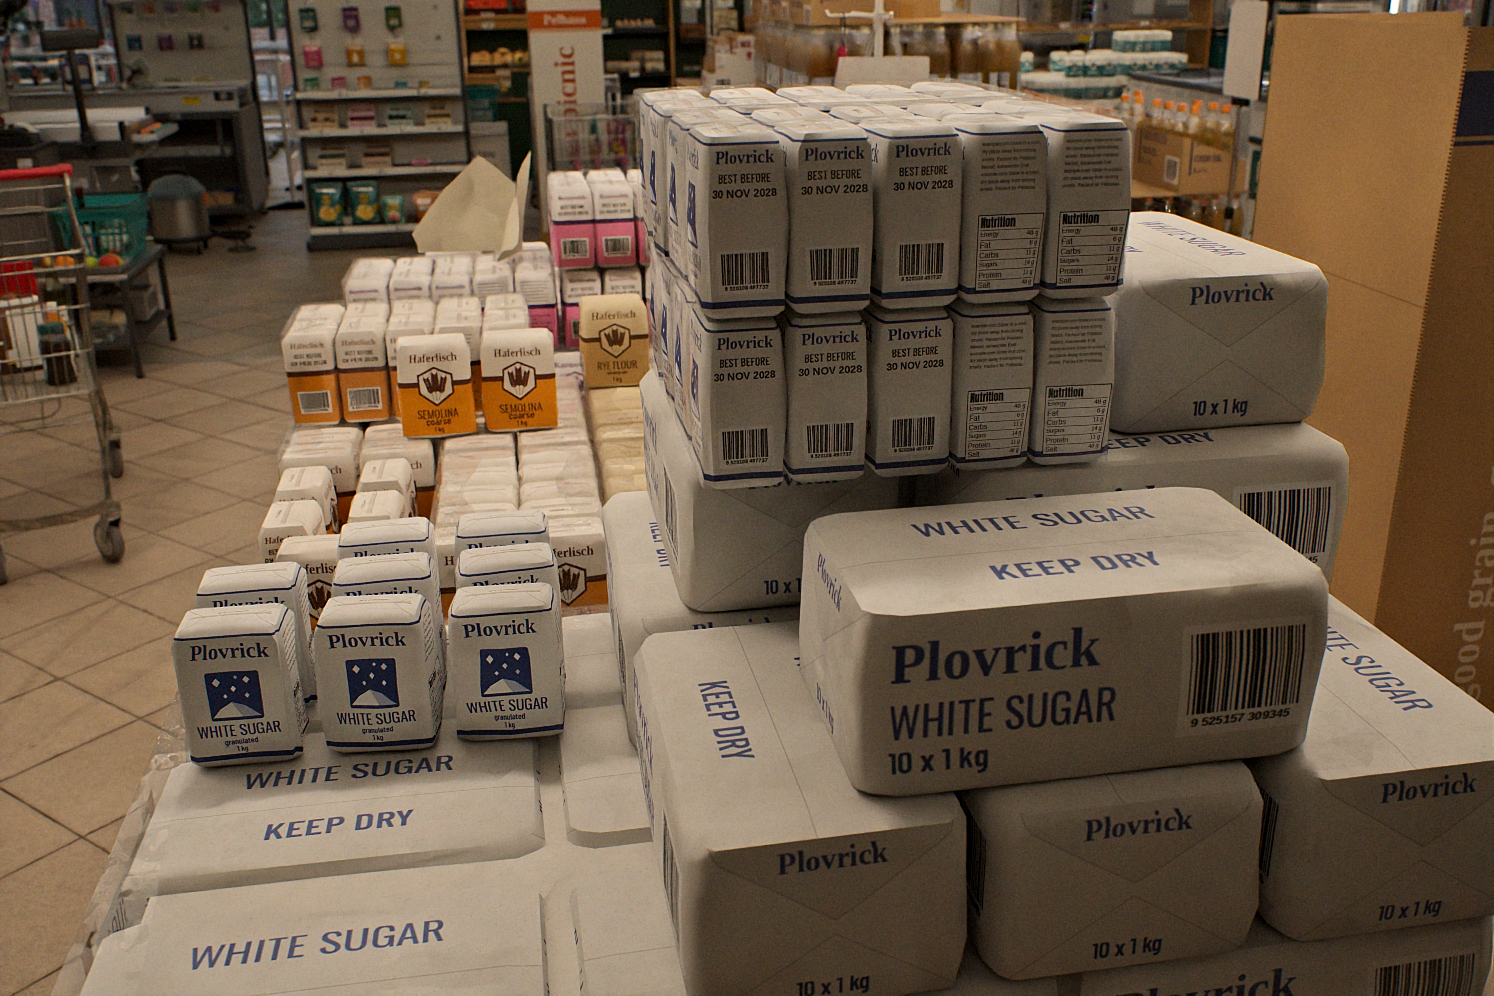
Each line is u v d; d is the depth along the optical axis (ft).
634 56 36.067
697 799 3.269
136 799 9.373
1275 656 3.261
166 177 27.100
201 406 17.851
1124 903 3.309
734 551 4.117
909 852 3.169
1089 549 3.391
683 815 3.219
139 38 34.490
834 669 3.335
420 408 6.925
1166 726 3.275
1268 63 40.309
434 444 7.130
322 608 5.755
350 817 4.060
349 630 4.230
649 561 4.569
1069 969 3.353
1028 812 3.206
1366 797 3.334
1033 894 3.244
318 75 27.310
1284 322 4.131
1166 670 3.223
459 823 4.026
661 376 4.735
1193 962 3.451
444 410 6.947
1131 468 3.979
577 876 3.861
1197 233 4.673
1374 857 3.397
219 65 35.331
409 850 3.920
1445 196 7.366
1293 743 3.385
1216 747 3.334
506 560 4.609
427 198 27.776
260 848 3.929
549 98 25.638
